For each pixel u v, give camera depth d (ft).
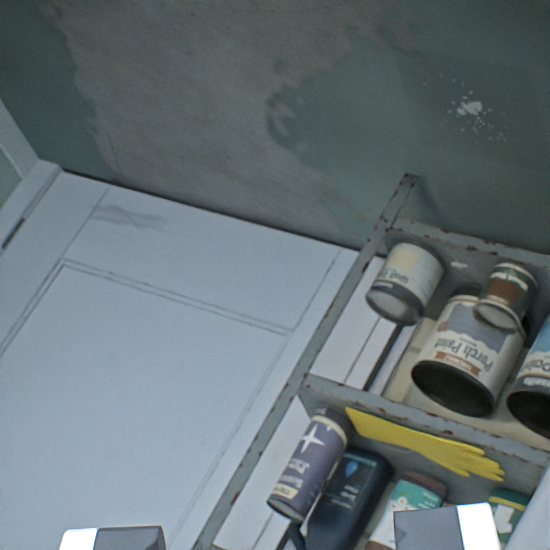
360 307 9.061
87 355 9.567
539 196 7.767
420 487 7.685
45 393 9.472
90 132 9.998
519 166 7.622
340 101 7.989
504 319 7.620
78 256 10.125
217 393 9.032
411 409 7.257
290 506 7.299
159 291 9.694
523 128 7.313
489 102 7.274
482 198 8.083
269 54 7.958
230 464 8.616
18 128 10.538
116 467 8.912
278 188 9.256
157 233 10.027
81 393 9.376
